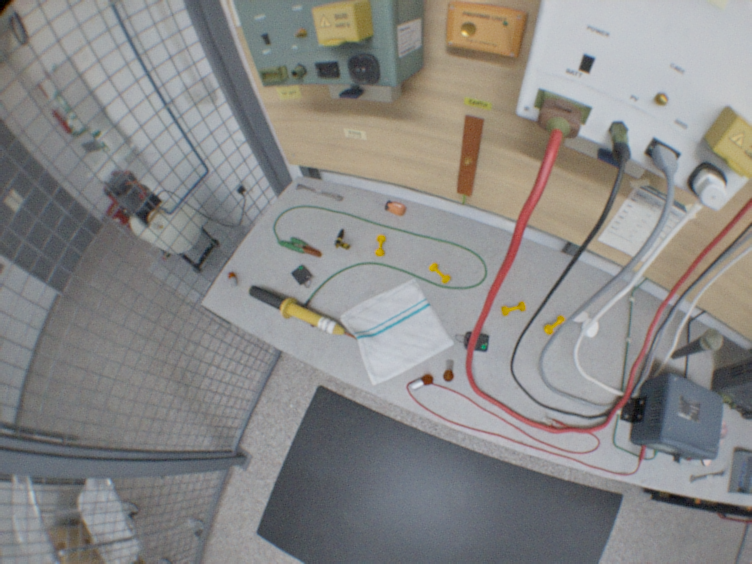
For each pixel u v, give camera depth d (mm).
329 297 612
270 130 675
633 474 480
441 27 283
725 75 110
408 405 534
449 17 248
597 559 1006
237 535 1005
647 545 1011
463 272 642
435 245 668
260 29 218
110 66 348
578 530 1074
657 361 574
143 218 781
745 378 431
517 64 307
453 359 569
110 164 814
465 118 423
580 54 176
